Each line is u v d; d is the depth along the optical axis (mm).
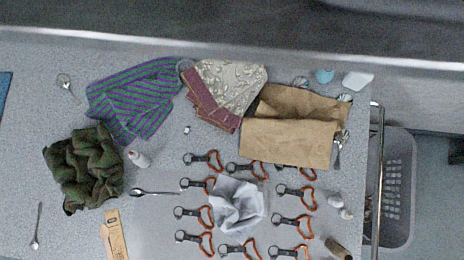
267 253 683
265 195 704
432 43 164
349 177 696
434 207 1507
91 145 721
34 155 767
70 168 704
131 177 737
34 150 769
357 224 678
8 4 190
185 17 179
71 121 774
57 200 743
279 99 735
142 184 732
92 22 183
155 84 755
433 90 945
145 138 741
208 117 649
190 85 583
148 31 179
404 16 168
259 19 175
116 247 709
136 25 180
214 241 696
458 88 903
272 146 695
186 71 573
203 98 597
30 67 809
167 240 705
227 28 175
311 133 673
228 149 730
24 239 734
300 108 721
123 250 707
